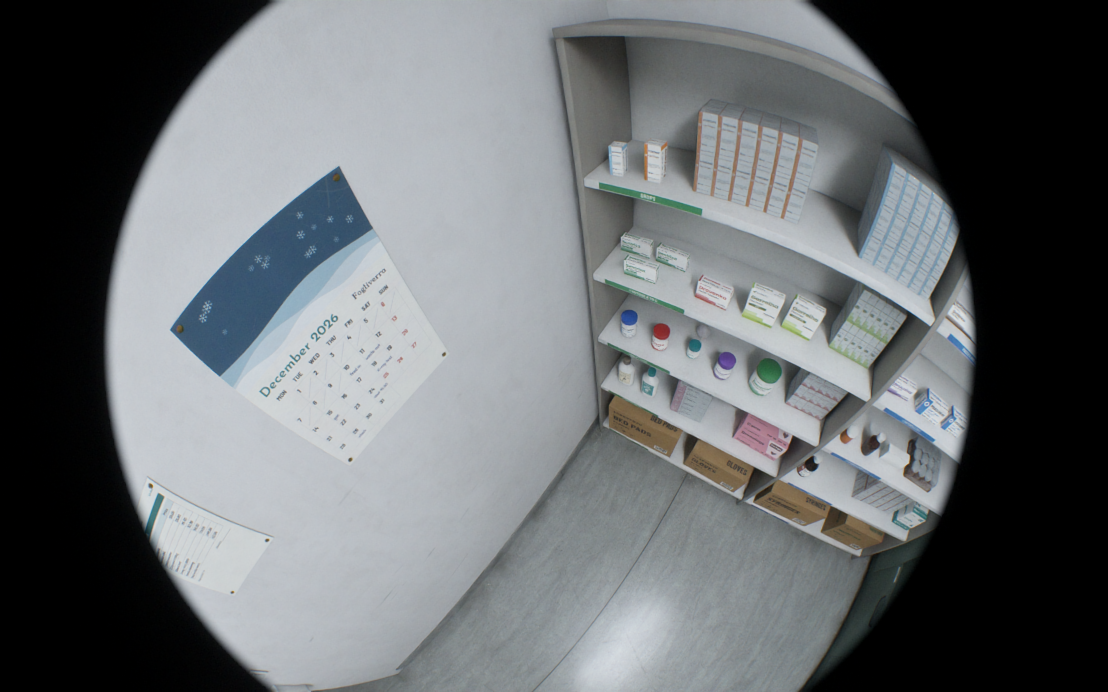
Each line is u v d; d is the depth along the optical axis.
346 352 0.493
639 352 1.147
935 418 0.462
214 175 0.236
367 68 0.321
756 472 1.439
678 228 0.975
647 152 0.638
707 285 0.805
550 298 0.940
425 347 0.633
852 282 0.682
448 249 0.585
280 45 0.210
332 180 0.366
